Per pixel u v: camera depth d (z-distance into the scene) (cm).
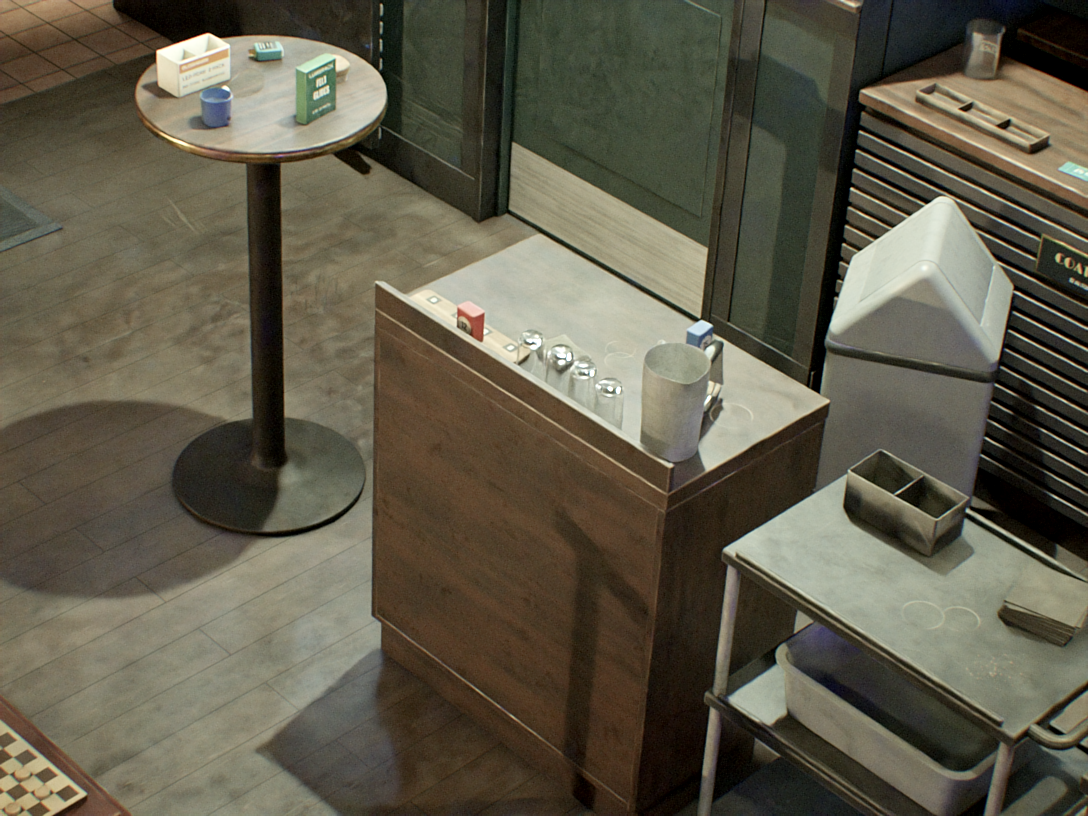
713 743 434.6
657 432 416.3
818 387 591.0
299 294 626.9
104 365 594.8
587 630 445.3
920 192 539.9
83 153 685.0
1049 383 532.8
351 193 673.0
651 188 617.2
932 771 399.0
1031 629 394.4
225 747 481.8
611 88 614.0
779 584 401.3
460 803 471.7
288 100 495.6
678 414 412.8
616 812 465.2
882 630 393.0
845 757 416.0
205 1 717.1
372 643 510.9
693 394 410.9
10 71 725.6
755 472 430.3
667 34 590.7
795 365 588.2
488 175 655.7
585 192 638.1
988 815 385.3
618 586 432.6
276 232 516.2
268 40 518.7
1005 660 388.1
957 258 502.9
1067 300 519.8
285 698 495.0
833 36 538.1
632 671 439.5
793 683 418.1
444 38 644.2
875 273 508.8
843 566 406.8
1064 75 610.4
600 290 466.8
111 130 697.3
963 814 405.6
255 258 519.2
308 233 653.4
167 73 493.7
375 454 477.4
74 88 718.3
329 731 487.2
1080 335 520.8
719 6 573.9
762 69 558.8
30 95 713.2
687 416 413.6
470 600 471.7
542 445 433.6
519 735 481.0
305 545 538.1
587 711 455.7
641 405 434.1
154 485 554.2
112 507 546.4
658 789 459.7
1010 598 395.2
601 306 461.9
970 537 415.4
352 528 544.2
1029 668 386.7
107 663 501.4
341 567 532.1
